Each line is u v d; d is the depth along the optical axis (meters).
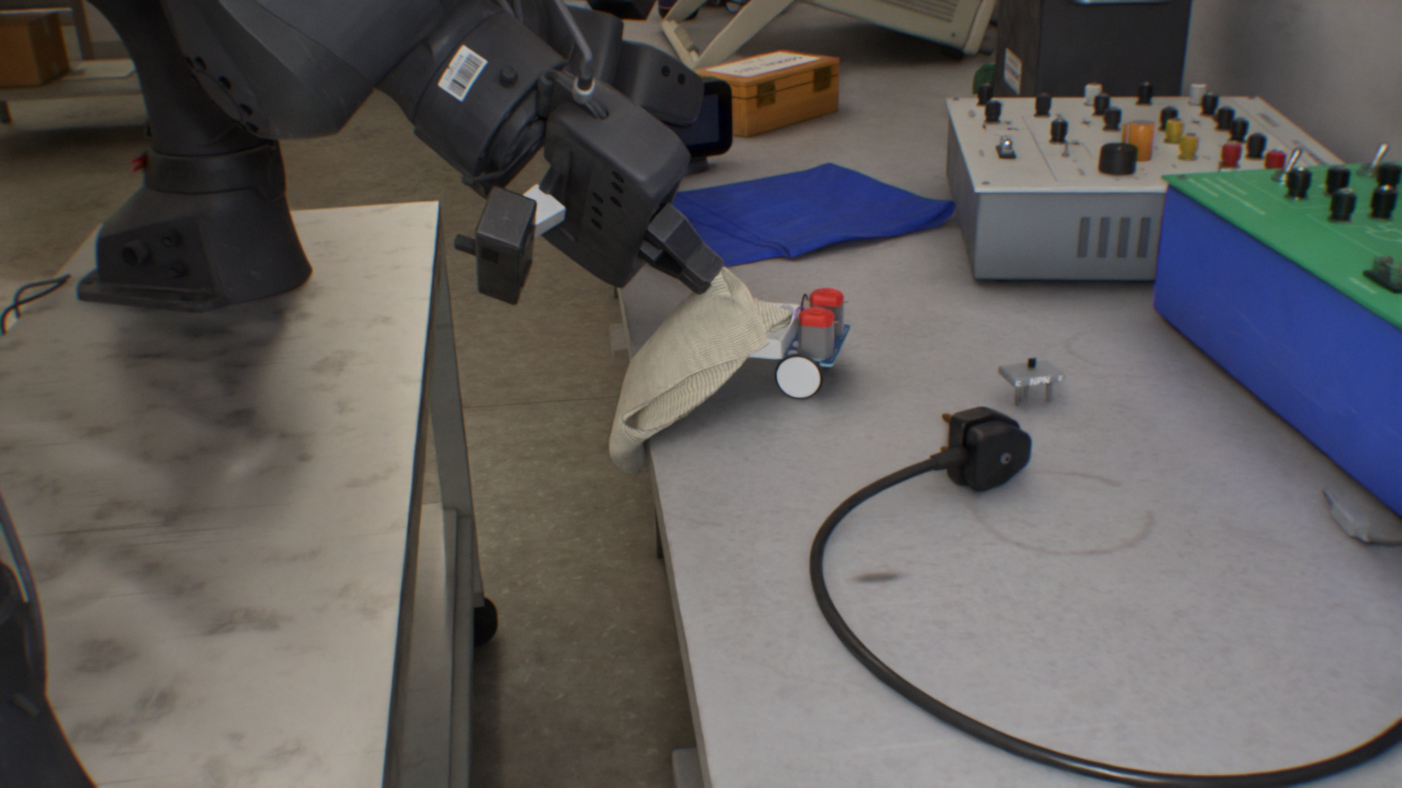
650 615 1.872
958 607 0.581
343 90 0.674
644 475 2.249
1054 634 0.560
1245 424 0.734
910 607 0.581
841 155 1.274
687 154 0.710
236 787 0.660
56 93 4.292
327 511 0.910
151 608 0.807
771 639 0.563
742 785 0.482
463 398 2.551
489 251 0.742
